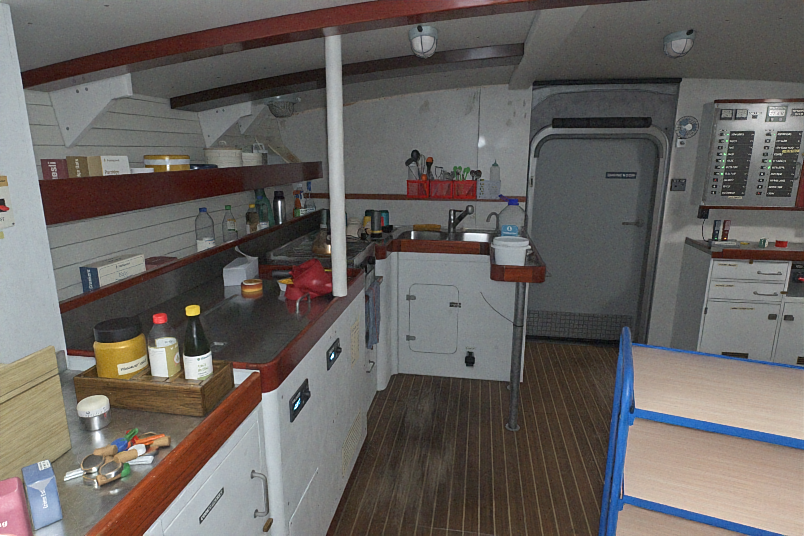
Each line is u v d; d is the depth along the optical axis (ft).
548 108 11.744
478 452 8.336
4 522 2.131
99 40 5.041
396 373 11.239
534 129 11.901
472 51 7.414
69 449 3.319
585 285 12.791
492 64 7.919
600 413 9.579
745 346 10.779
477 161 12.300
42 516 2.631
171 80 7.212
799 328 10.509
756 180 10.758
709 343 10.893
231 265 7.448
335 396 6.438
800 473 4.164
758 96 10.882
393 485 7.511
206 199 9.088
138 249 7.158
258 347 5.059
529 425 9.157
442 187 12.083
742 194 10.866
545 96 11.694
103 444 3.389
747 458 4.366
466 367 10.992
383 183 12.723
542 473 7.797
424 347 11.051
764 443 4.590
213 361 4.149
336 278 6.345
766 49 7.896
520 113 11.780
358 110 12.406
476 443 8.591
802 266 10.369
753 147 10.622
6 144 3.919
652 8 5.685
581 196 12.307
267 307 6.345
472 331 10.776
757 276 10.413
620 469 3.848
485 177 12.255
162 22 4.781
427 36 6.032
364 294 7.873
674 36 6.877
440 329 10.890
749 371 4.366
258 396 4.196
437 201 12.596
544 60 7.869
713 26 6.550
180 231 8.178
